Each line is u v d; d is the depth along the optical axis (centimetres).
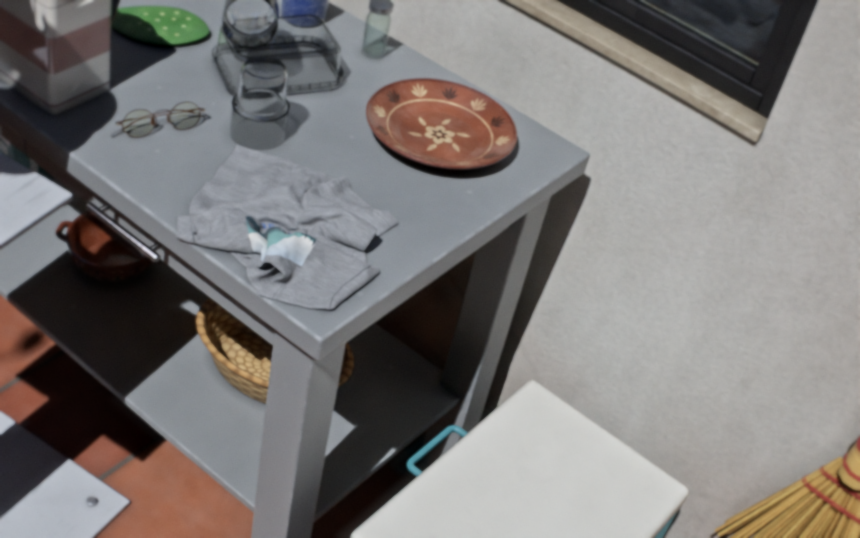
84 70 165.2
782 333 182.2
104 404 227.9
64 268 220.7
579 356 213.3
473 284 199.3
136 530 209.3
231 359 211.4
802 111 161.0
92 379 231.7
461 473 187.6
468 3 189.2
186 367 209.1
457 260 164.0
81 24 159.1
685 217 183.4
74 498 209.9
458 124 180.2
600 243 197.2
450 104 182.5
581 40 177.9
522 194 171.7
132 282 221.4
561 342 214.5
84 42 161.8
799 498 189.5
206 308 208.5
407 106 180.3
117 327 212.7
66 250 224.2
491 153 174.1
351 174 167.8
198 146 166.2
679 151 177.9
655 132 179.0
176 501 215.4
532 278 211.2
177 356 210.6
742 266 181.0
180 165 162.6
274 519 179.9
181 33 183.6
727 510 208.4
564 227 200.5
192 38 183.3
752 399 192.5
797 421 188.6
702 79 172.9
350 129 175.4
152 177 159.7
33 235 225.4
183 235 151.4
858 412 179.9
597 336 208.1
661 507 190.0
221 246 150.5
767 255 176.9
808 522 193.0
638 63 173.6
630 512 188.1
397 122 177.4
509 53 189.2
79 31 159.6
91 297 216.7
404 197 166.2
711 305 188.6
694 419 203.0
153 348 210.8
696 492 211.2
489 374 215.1
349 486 197.5
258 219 155.2
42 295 214.8
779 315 180.9
